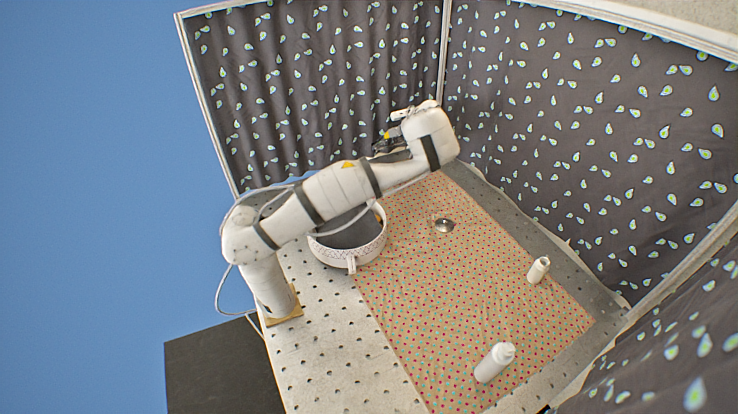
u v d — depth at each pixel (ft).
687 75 1.313
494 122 3.344
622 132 1.953
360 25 3.004
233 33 2.496
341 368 2.076
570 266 2.672
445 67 3.759
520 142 3.076
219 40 2.465
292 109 3.358
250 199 3.630
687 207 1.566
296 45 2.866
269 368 4.456
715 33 0.636
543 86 2.530
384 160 4.195
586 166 2.388
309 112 3.449
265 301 2.171
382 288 2.624
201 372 4.307
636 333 1.517
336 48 3.074
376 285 2.650
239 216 1.766
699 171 1.416
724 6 0.974
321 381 1.996
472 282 2.624
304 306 2.520
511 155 3.271
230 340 4.812
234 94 2.877
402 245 3.001
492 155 3.522
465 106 3.670
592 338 2.067
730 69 1.047
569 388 3.251
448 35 3.456
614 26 1.655
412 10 3.101
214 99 2.832
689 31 0.718
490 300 2.466
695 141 1.390
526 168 3.106
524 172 3.153
